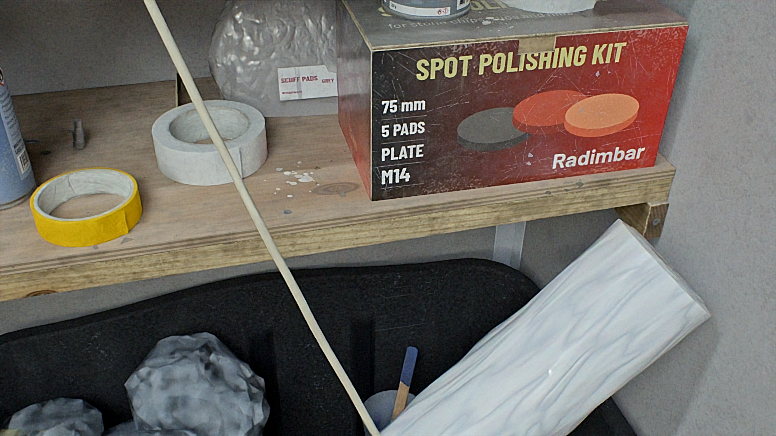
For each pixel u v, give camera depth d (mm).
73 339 1014
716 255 718
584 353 689
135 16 851
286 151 770
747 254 676
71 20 835
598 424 922
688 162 740
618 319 678
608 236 721
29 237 644
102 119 818
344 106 772
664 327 677
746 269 680
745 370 701
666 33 674
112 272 648
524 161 715
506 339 729
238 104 775
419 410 763
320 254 1111
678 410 817
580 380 695
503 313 1149
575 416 715
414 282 1125
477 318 1179
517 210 733
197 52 893
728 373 726
